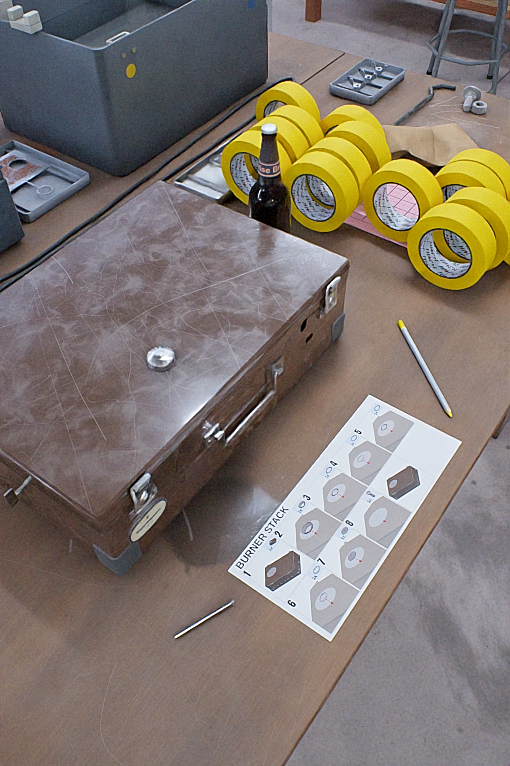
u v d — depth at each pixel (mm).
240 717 638
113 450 675
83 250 881
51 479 655
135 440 683
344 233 1105
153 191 962
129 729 633
